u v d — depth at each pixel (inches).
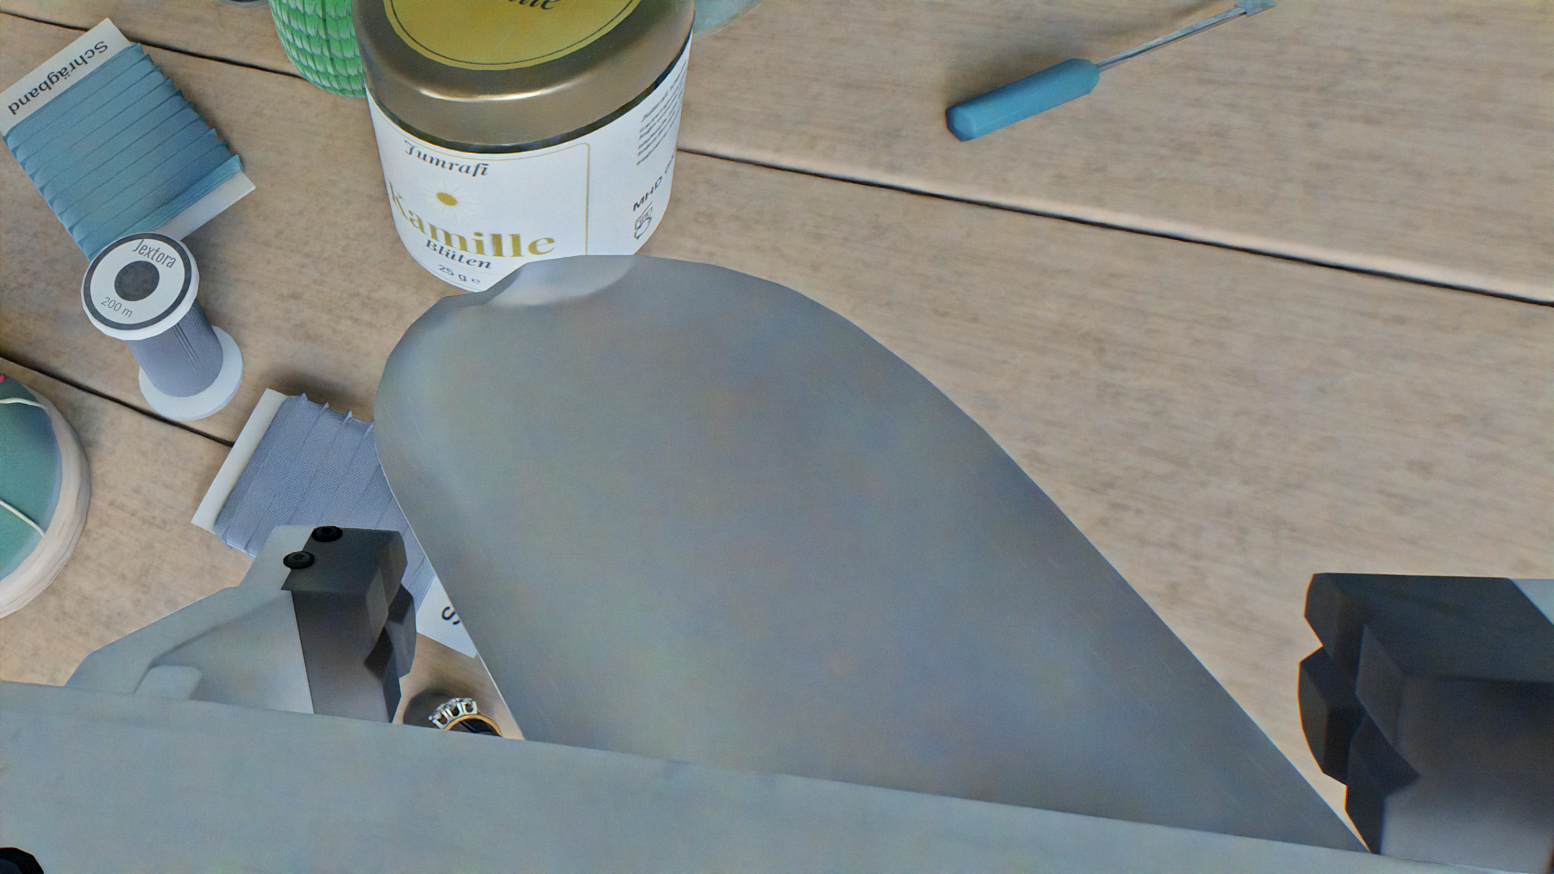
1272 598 9.70
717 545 5.81
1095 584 4.71
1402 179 10.65
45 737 4.11
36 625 12.76
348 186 13.86
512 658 5.37
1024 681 4.99
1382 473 9.84
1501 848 3.93
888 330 11.33
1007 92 11.57
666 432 6.10
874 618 5.39
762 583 5.66
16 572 12.38
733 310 6.01
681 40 10.06
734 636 5.66
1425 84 10.91
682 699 5.53
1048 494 10.41
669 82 10.32
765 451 5.82
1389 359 10.14
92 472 13.33
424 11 10.38
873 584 5.42
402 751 3.71
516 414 6.41
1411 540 9.62
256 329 13.44
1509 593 4.06
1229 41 11.54
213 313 13.71
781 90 12.67
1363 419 10.02
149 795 3.74
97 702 4.27
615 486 6.14
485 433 6.35
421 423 6.34
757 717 5.52
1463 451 9.76
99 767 3.91
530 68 9.80
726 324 6.04
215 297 13.80
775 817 3.22
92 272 11.89
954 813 3.18
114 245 11.95
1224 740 4.43
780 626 5.57
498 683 5.03
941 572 5.22
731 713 5.52
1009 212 11.47
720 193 12.40
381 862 3.32
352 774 3.64
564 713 5.35
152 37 15.87
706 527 5.85
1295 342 10.37
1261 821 4.38
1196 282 10.77
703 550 5.83
